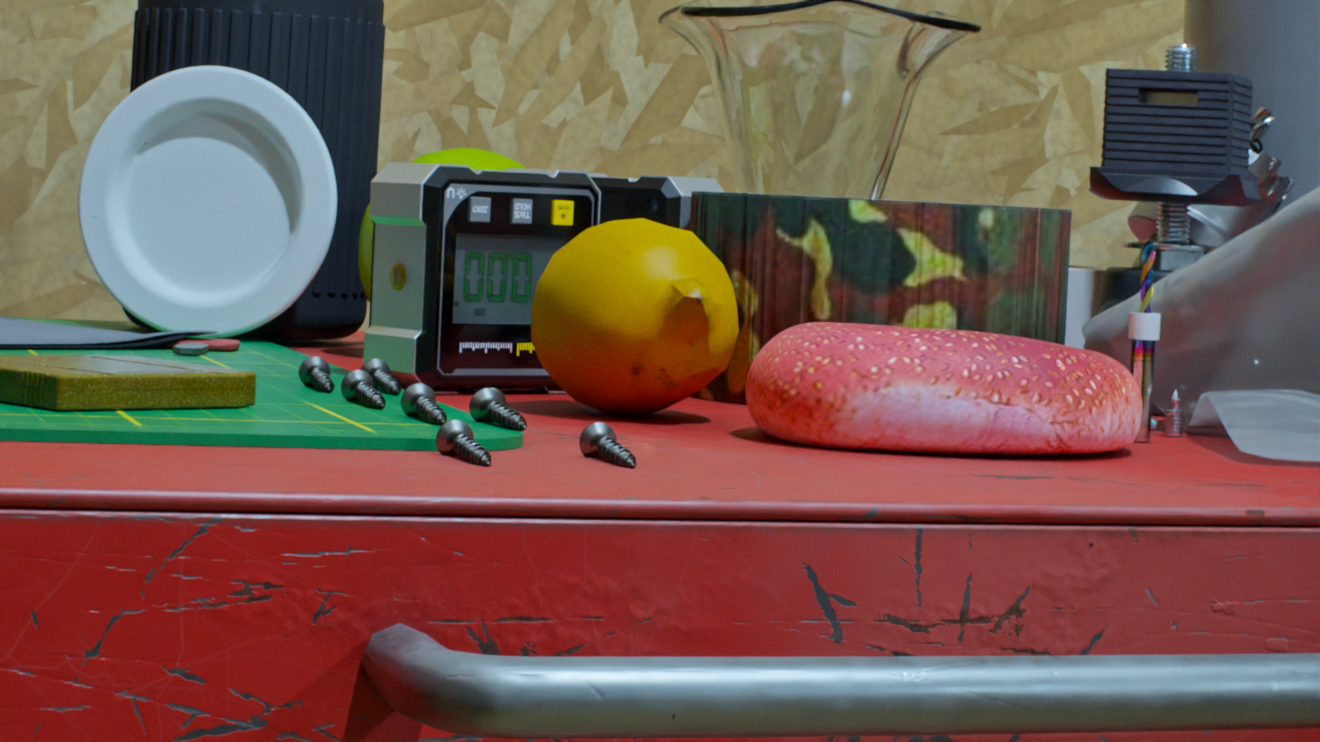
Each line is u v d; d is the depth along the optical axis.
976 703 0.534
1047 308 0.831
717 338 0.740
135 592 0.534
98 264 0.972
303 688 0.544
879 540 0.575
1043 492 0.609
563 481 0.586
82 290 1.187
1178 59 0.880
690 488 0.584
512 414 0.671
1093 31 1.307
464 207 0.804
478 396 0.685
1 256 1.177
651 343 0.733
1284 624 0.602
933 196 1.290
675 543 0.563
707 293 0.729
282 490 0.543
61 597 0.530
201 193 0.974
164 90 0.968
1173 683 0.546
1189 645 0.596
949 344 0.683
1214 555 0.596
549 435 0.693
